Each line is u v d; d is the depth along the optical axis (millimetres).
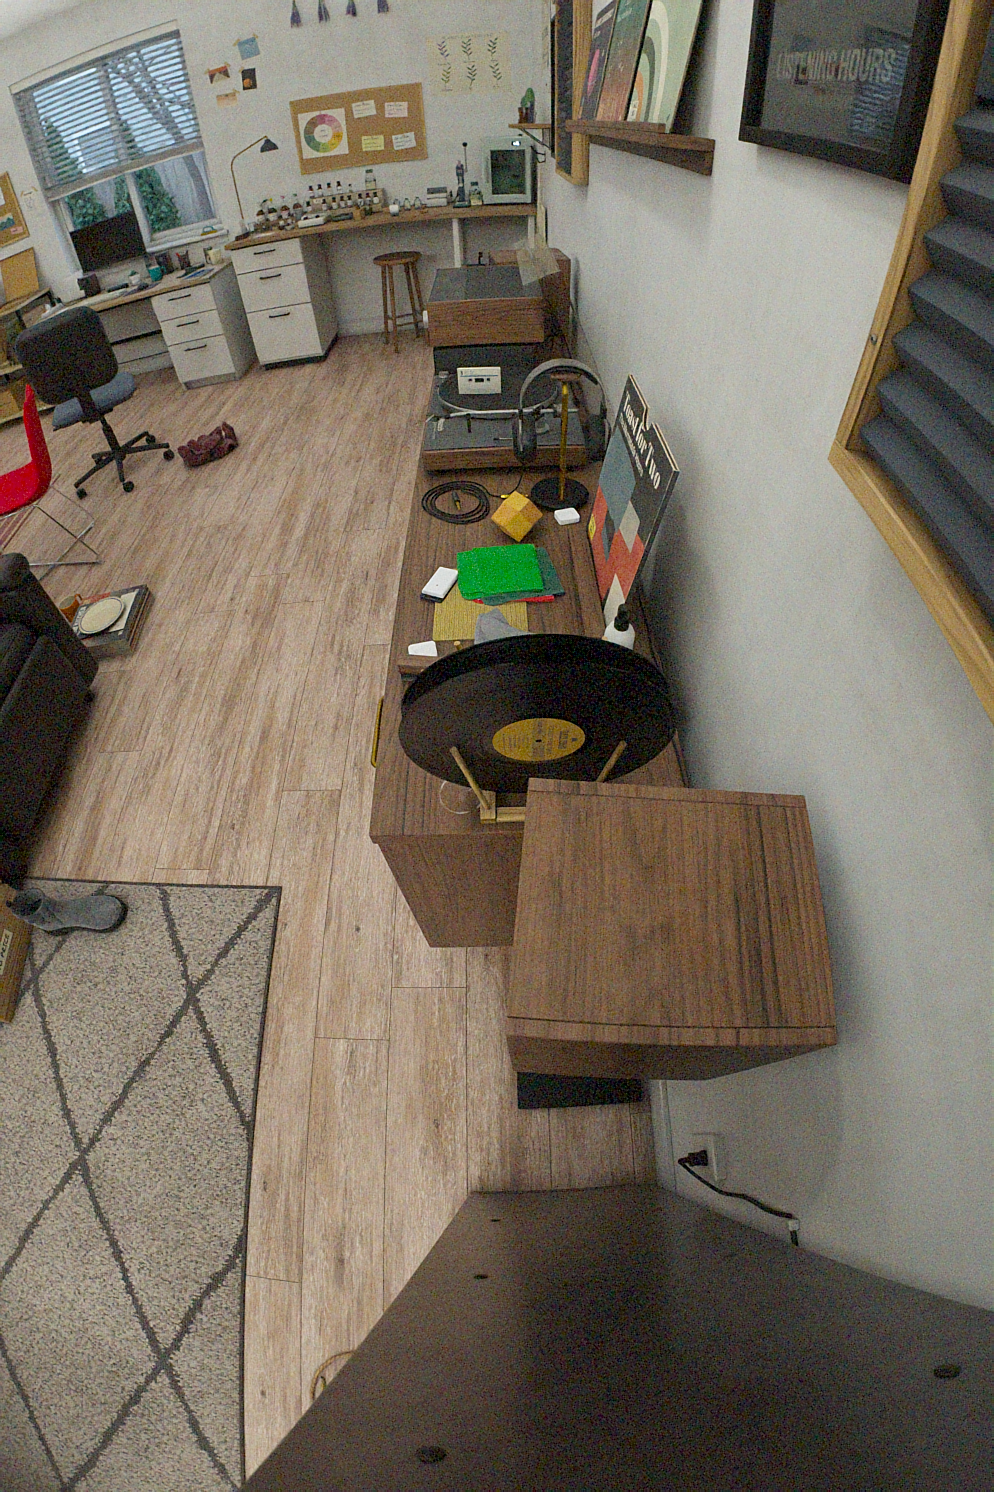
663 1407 193
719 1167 728
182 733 1773
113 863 1520
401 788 801
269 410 3110
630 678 540
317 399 3143
